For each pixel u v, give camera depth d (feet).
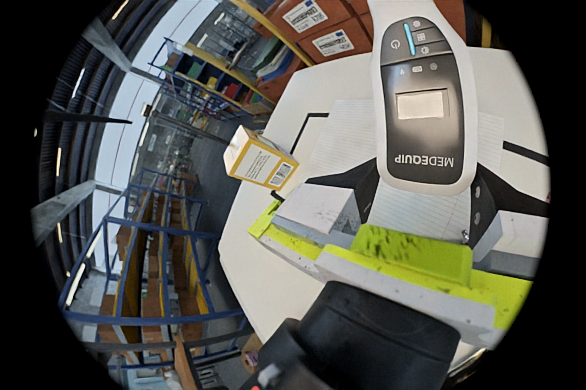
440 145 0.203
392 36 0.192
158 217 8.931
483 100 0.449
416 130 0.231
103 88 15.408
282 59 3.418
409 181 0.265
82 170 17.237
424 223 0.651
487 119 0.440
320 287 0.980
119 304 1.943
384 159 0.298
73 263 15.297
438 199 0.622
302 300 1.043
